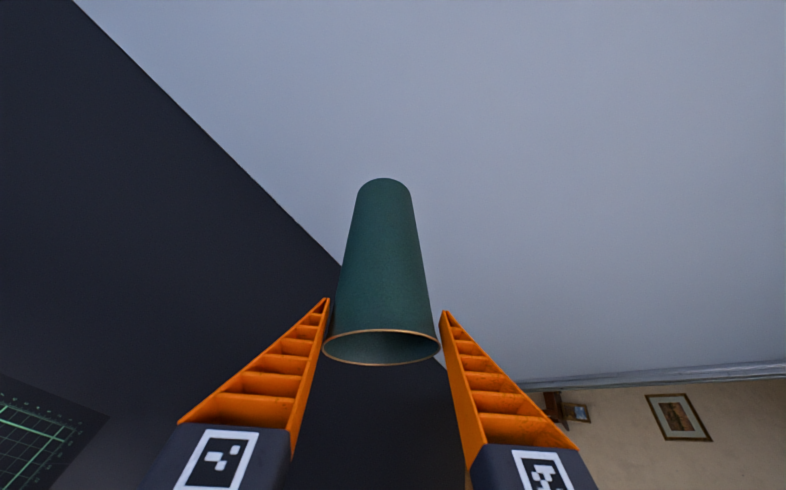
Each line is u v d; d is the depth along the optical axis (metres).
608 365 0.753
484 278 0.636
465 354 0.157
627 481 2.268
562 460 0.103
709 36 0.315
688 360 0.674
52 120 0.362
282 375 0.119
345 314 0.157
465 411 0.124
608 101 0.373
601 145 0.409
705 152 0.388
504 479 0.095
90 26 0.437
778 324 0.551
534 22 0.337
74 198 0.353
